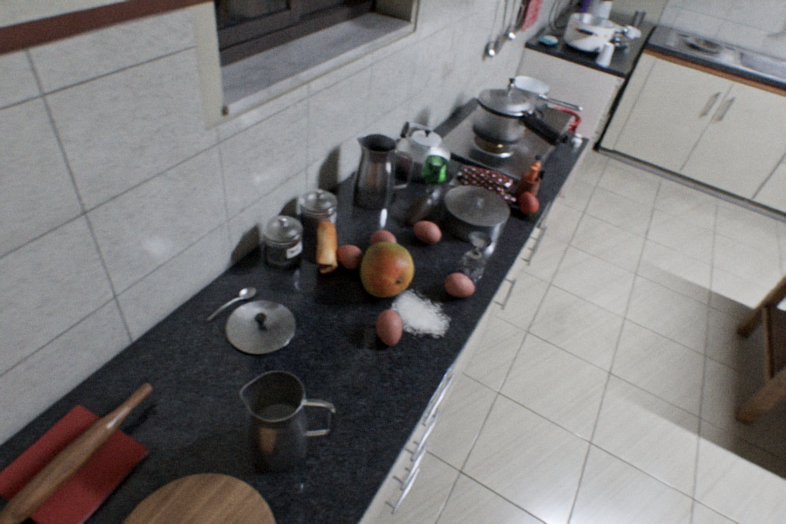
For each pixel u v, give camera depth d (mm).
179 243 1013
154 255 964
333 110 1320
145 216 901
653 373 2246
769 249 3126
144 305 999
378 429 943
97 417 874
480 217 1371
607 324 2441
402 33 1465
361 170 1394
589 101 2841
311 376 1011
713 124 3265
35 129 662
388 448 917
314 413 951
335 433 926
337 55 1228
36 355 818
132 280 940
